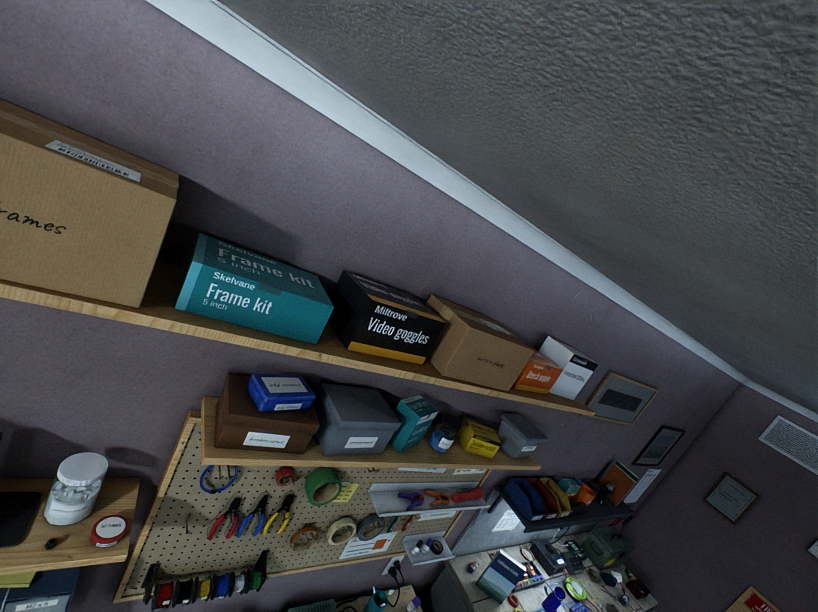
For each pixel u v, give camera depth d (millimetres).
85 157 457
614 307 1518
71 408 755
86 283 484
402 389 1170
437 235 968
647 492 3021
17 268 444
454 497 1457
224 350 847
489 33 269
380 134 766
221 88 633
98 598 1003
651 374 1990
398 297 864
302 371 969
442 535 1682
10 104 512
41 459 774
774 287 478
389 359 820
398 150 802
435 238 969
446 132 586
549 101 319
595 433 2008
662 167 327
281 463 815
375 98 614
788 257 369
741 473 2690
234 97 647
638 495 2935
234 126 665
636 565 3023
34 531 702
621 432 2172
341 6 353
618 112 280
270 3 445
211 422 809
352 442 917
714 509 2750
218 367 859
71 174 429
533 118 369
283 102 683
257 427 769
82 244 463
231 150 680
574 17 211
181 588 1002
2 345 657
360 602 1595
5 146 394
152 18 559
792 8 146
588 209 584
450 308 954
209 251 626
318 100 694
